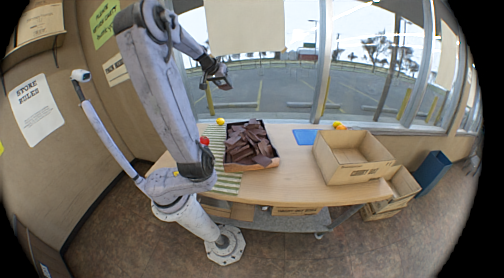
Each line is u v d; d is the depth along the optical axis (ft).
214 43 2.591
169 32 0.426
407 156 2.510
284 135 2.541
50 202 1.473
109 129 4.685
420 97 1.584
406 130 2.240
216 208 3.183
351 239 2.215
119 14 0.275
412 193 1.411
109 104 4.149
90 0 1.511
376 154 1.347
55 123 2.133
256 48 2.500
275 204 1.422
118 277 1.524
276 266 2.208
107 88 3.642
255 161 1.806
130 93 3.539
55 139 2.137
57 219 1.518
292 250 2.486
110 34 2.349
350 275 1.421
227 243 2.525
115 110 4.263
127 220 3.314
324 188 1.391
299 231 2.376
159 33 0.394
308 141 2.257
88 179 3.430
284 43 2.308
